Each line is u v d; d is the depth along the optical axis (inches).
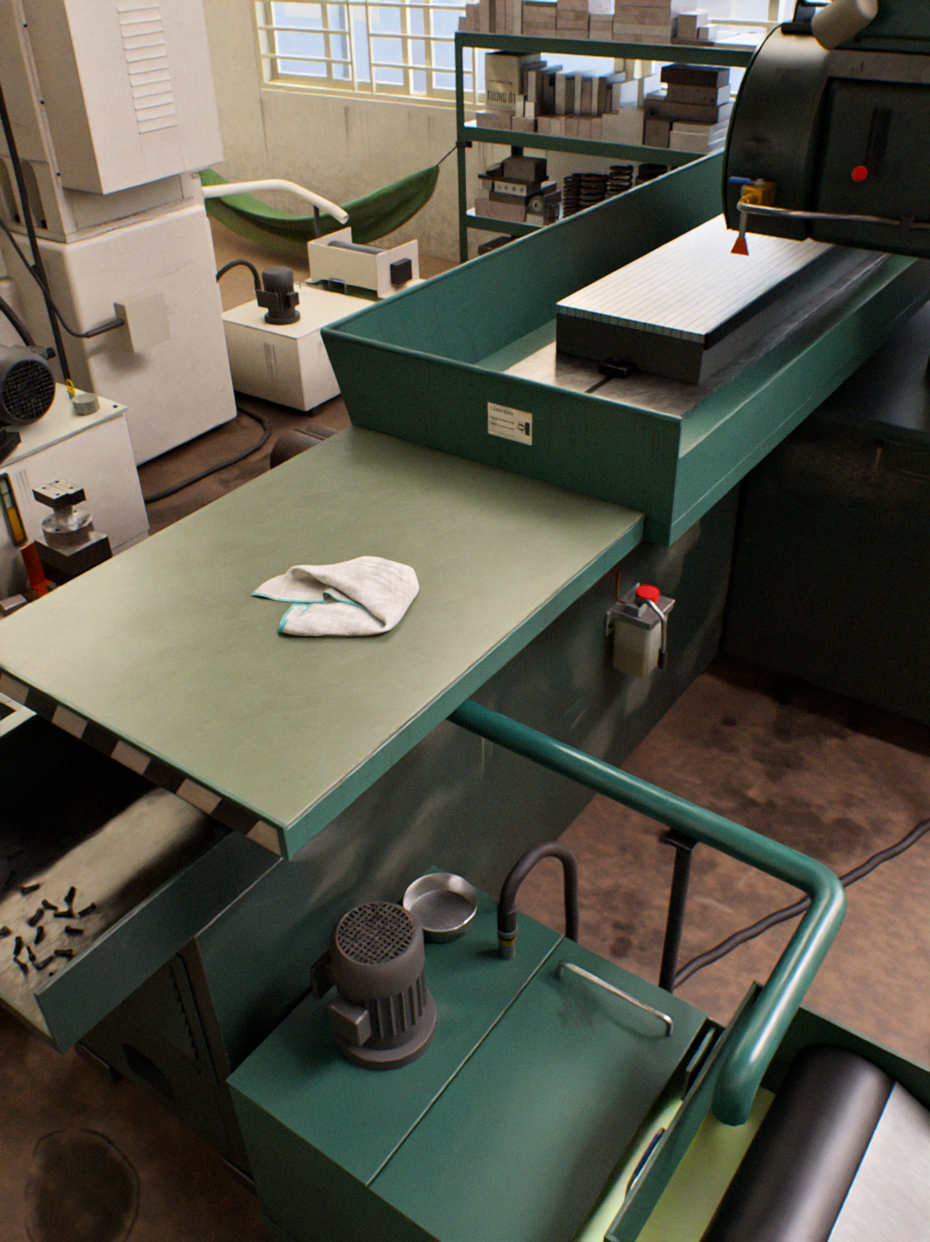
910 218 76.93
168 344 148.35
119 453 124.90
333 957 52.25
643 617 80.91
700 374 79.68
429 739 65.40
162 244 142.09
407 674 52.69
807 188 80.77
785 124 78.56
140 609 57.90
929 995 79.91
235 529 64.66
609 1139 51.89
